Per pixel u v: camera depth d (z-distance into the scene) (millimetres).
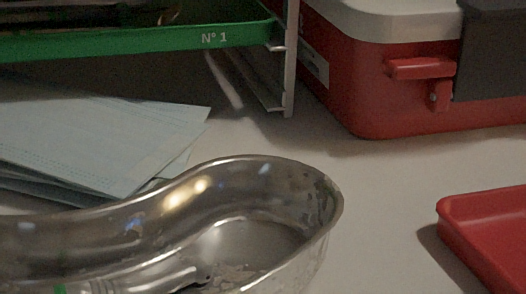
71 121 404
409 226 362
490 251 339
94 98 435
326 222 298
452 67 409
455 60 429
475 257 320
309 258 296
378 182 403
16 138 382
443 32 409
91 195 368
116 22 474
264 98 481
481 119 463
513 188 366
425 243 348
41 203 372
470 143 453
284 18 451
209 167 340
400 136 452
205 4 521
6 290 301
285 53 457
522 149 447
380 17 395
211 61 579
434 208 379
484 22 407
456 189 398
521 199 370
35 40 402
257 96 487
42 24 465
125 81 533
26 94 433
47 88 445
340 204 309
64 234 298
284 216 356
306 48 508
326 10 442
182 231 335
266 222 356
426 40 408
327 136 456
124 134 396
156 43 424
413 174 413
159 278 293
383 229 358
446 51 423
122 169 363
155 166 367
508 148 448
